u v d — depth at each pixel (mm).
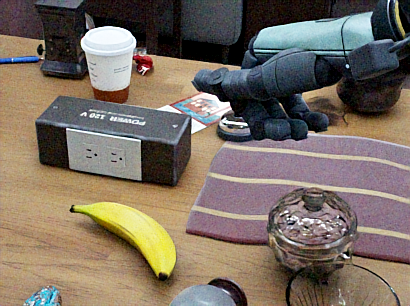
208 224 915
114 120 996
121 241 884
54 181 994
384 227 925
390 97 1163
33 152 1059
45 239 882
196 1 3290
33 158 1044
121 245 878
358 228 920
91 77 1174
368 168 1049
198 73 584
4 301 786
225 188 989
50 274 827
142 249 829
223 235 897
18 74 1289
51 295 764
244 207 953
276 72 519
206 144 1097
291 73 512
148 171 987
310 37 506
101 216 880
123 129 976
